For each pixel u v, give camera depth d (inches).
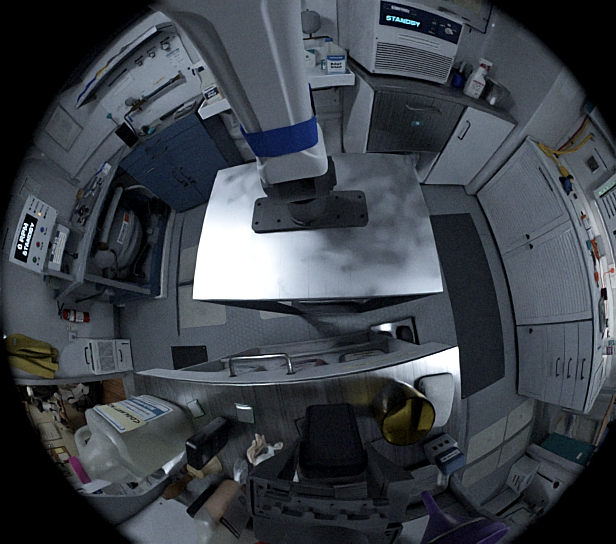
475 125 26.37
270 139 4.04
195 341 49.12
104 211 35.13
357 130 38.13
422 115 27.02
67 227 16.53
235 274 11.79
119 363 41.31
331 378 11.01
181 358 47.99
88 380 27.14
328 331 47.69
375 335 37.17
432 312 46.69
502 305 44.83
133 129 24.69
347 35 19.69
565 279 21.33
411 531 4.19
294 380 11.39
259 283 11.55
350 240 11.76
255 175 13.54
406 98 23.45
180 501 6.25
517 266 39.40
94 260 33.11
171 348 48.90
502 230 43.37
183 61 16.27
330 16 13.91
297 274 11.51
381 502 2.37
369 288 11.04
